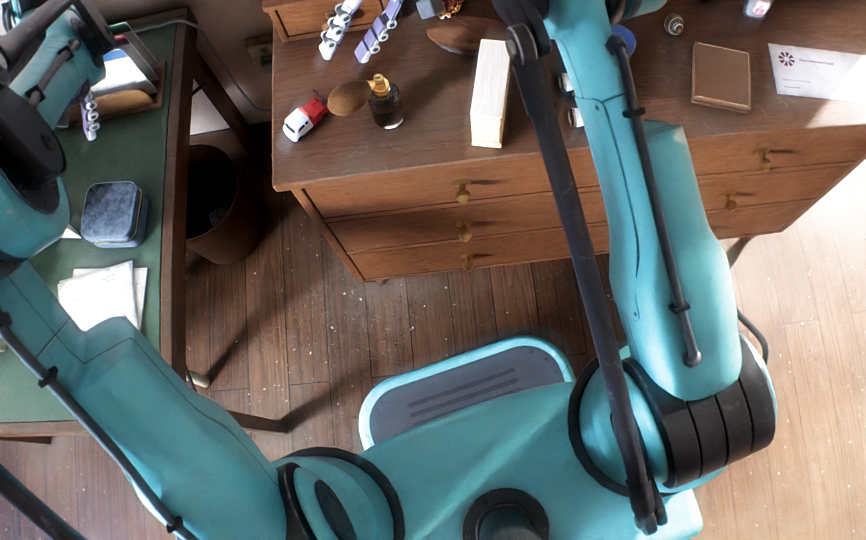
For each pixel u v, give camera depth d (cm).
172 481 39.8
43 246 32.7
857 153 109.8
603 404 58.3
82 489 165.0
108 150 113.1
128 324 40.4
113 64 103.9
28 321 34.8
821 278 164.4
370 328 171.5
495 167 105.0
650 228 43.2
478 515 65.0
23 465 168.1
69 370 36.8
